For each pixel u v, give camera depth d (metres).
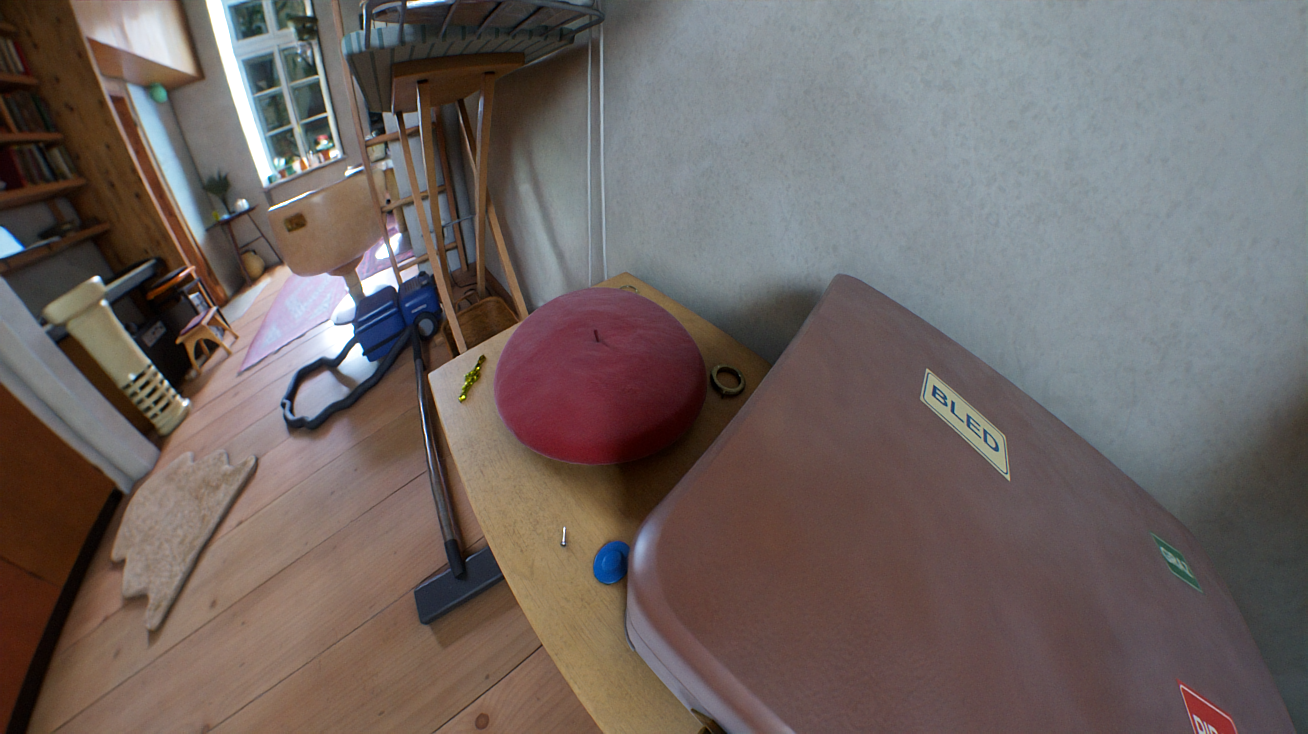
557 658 0.151
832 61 0.193
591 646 0.159
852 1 0.151
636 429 0.245
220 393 0.723
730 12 0.236
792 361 0.140
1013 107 0.095
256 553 0.386
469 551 0.581
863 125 0.200
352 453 0.696
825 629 0.058
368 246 1.151
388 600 0.450
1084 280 0.086
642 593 0.071
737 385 0.345
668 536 0.081
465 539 0.600
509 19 0.267
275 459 0.598
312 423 0.708
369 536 0.539
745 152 0.311
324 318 1.238
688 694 0.086
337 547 0.491
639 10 0.309
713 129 0.327
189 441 0.499
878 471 0.093
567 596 0.183
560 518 0.226
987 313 0.164
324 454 0.667
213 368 0.833
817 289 0.311
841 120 0.214
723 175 0.347
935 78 0.133
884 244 0.230
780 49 0.222
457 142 1.158
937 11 0.107
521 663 0.433
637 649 0.137
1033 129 0.088
